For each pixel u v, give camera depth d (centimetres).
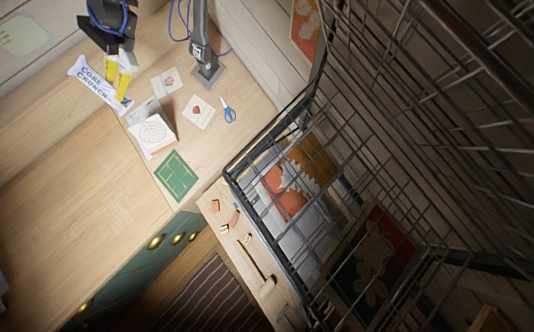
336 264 44.4
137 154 97.5
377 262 44.7
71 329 102.3
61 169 95.1
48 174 94.5
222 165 98.1
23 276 85.8
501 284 45.7
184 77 106.3
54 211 91.3
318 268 49.4
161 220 91.9
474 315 61.5
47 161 95.6
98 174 95.1
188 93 104.5
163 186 94.9
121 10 54.7
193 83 105.7
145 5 91.7
